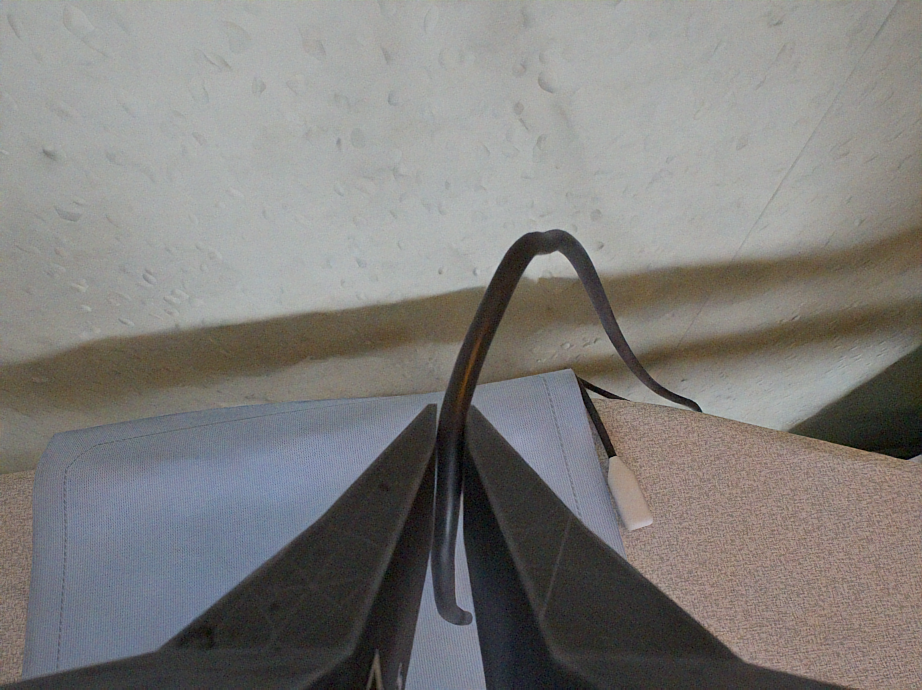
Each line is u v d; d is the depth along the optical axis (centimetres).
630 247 36.5
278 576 6.2
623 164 29.5
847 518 30.9
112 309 35.5
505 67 23.5
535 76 24.0
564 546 6.9
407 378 50.9
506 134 26.7
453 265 35.8
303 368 46.4
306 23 20.8
